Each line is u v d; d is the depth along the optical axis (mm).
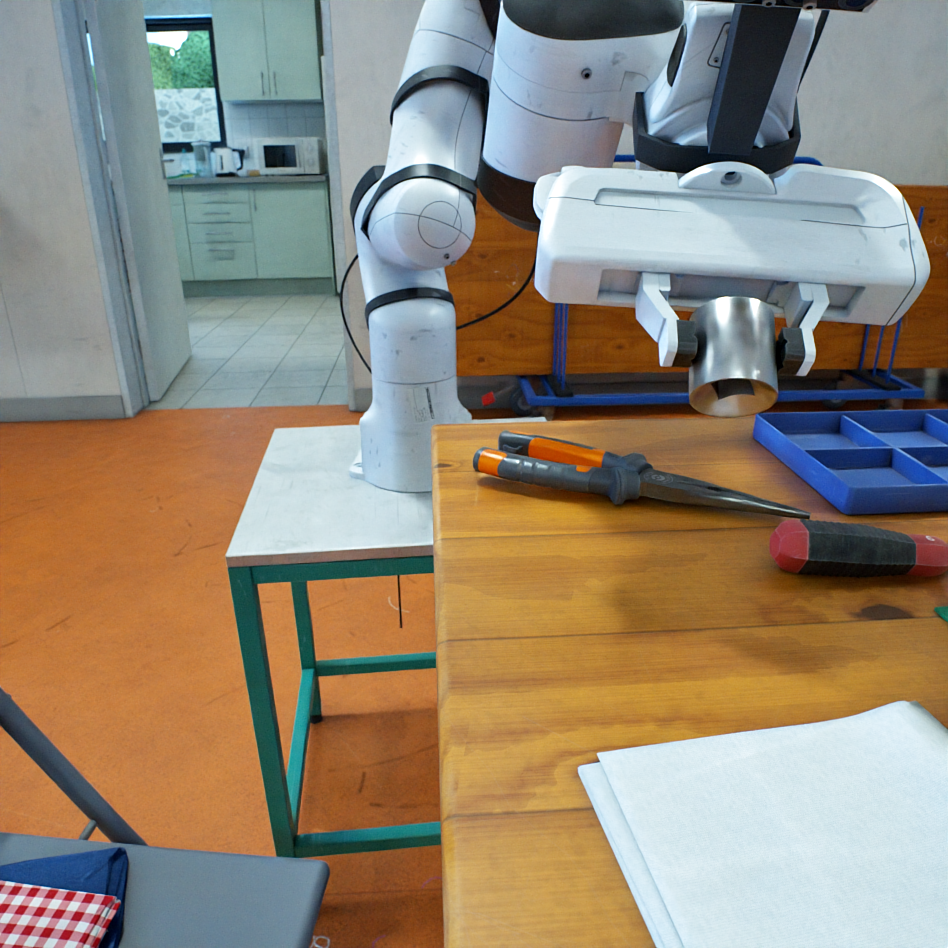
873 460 569
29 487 2439
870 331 2866
